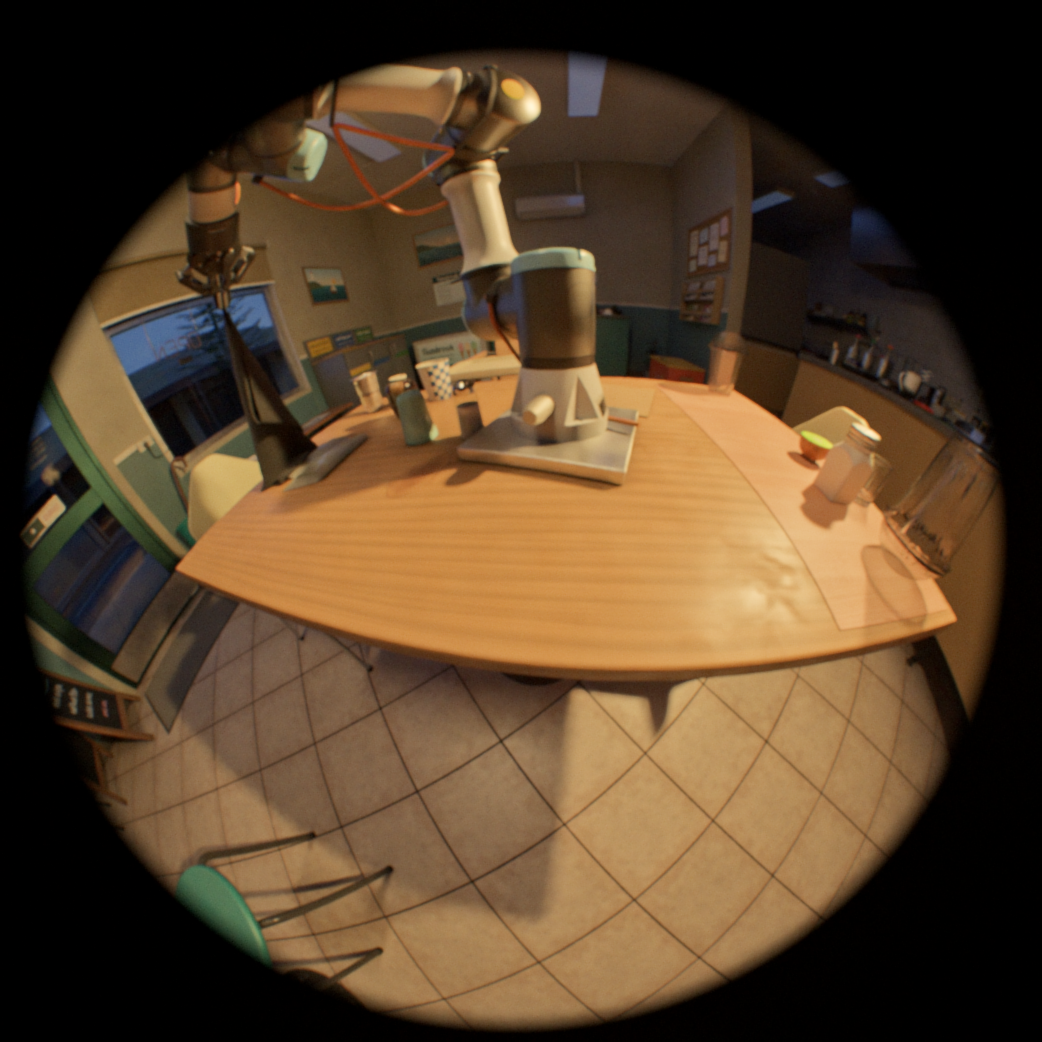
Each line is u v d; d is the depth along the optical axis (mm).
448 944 233
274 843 295
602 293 2693
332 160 777
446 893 352
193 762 486
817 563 154
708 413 395
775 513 203
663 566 181
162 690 683
